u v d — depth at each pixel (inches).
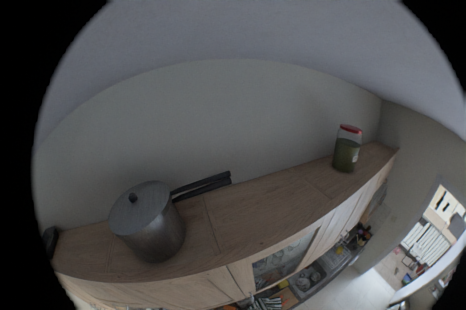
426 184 26.01
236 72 16.28
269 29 6.70
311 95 23.30
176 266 10.11
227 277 14.63
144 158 15.85
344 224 29.54
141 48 5.04
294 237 16.38
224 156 21.74
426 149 24.39
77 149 8.40
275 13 4.38
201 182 14.76
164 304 13.53
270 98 20.38
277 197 21.34
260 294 41.86
